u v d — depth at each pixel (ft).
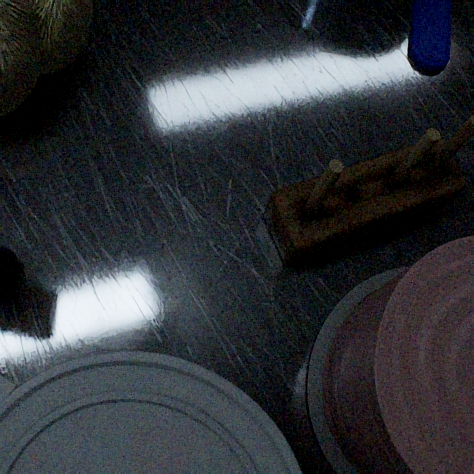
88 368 0.872
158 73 1.491
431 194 1.307
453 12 1.690
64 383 0.862
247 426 0.870
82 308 1.265
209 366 1.253
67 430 0.838
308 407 1.236
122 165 1.391
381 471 1.042
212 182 1.401
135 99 1.457
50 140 1.394
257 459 0.855
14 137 1.387
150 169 1.395
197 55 1.523
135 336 1.258
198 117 1.458
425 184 1.314
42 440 0.829
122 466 0.830
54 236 1.313
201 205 1.378
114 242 1.324
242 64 1.528
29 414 0.840
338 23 1.616
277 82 1.520
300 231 1.240
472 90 1.591
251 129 1.462
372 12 1.647
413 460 0.899
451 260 1.031
